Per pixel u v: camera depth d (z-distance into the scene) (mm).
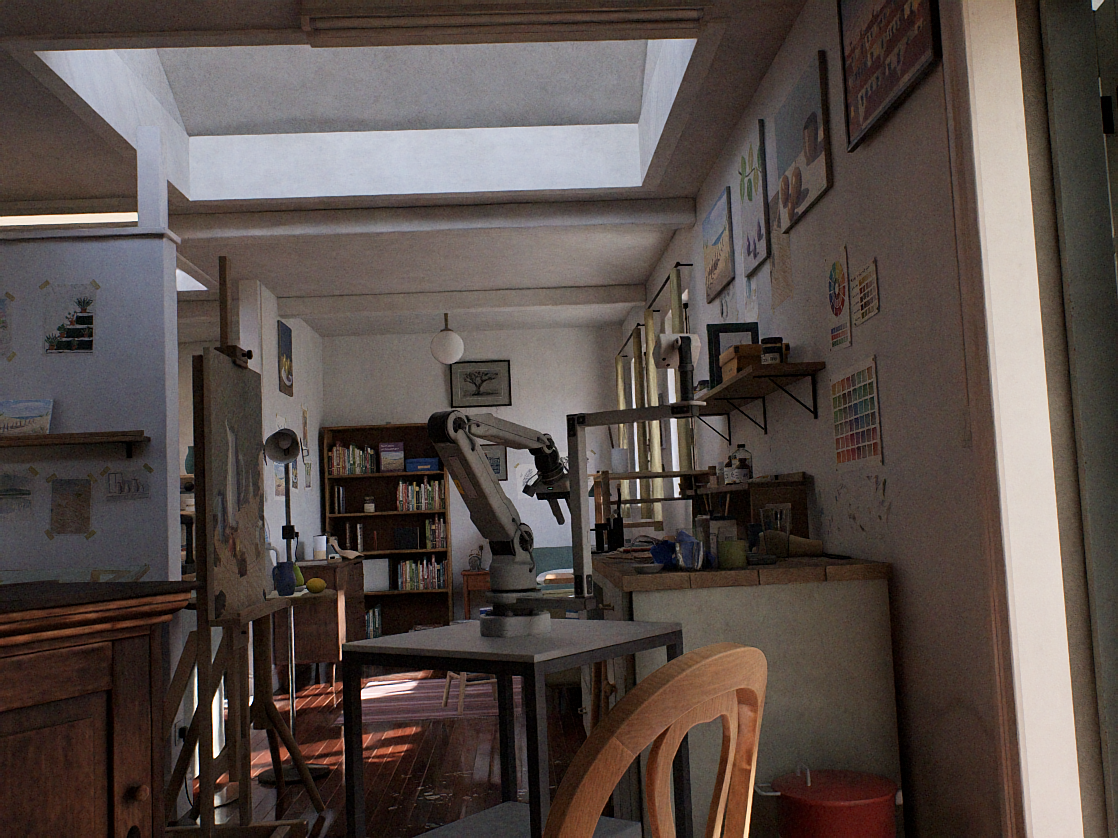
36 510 4033
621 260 6875
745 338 4120
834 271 3220
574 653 2275
